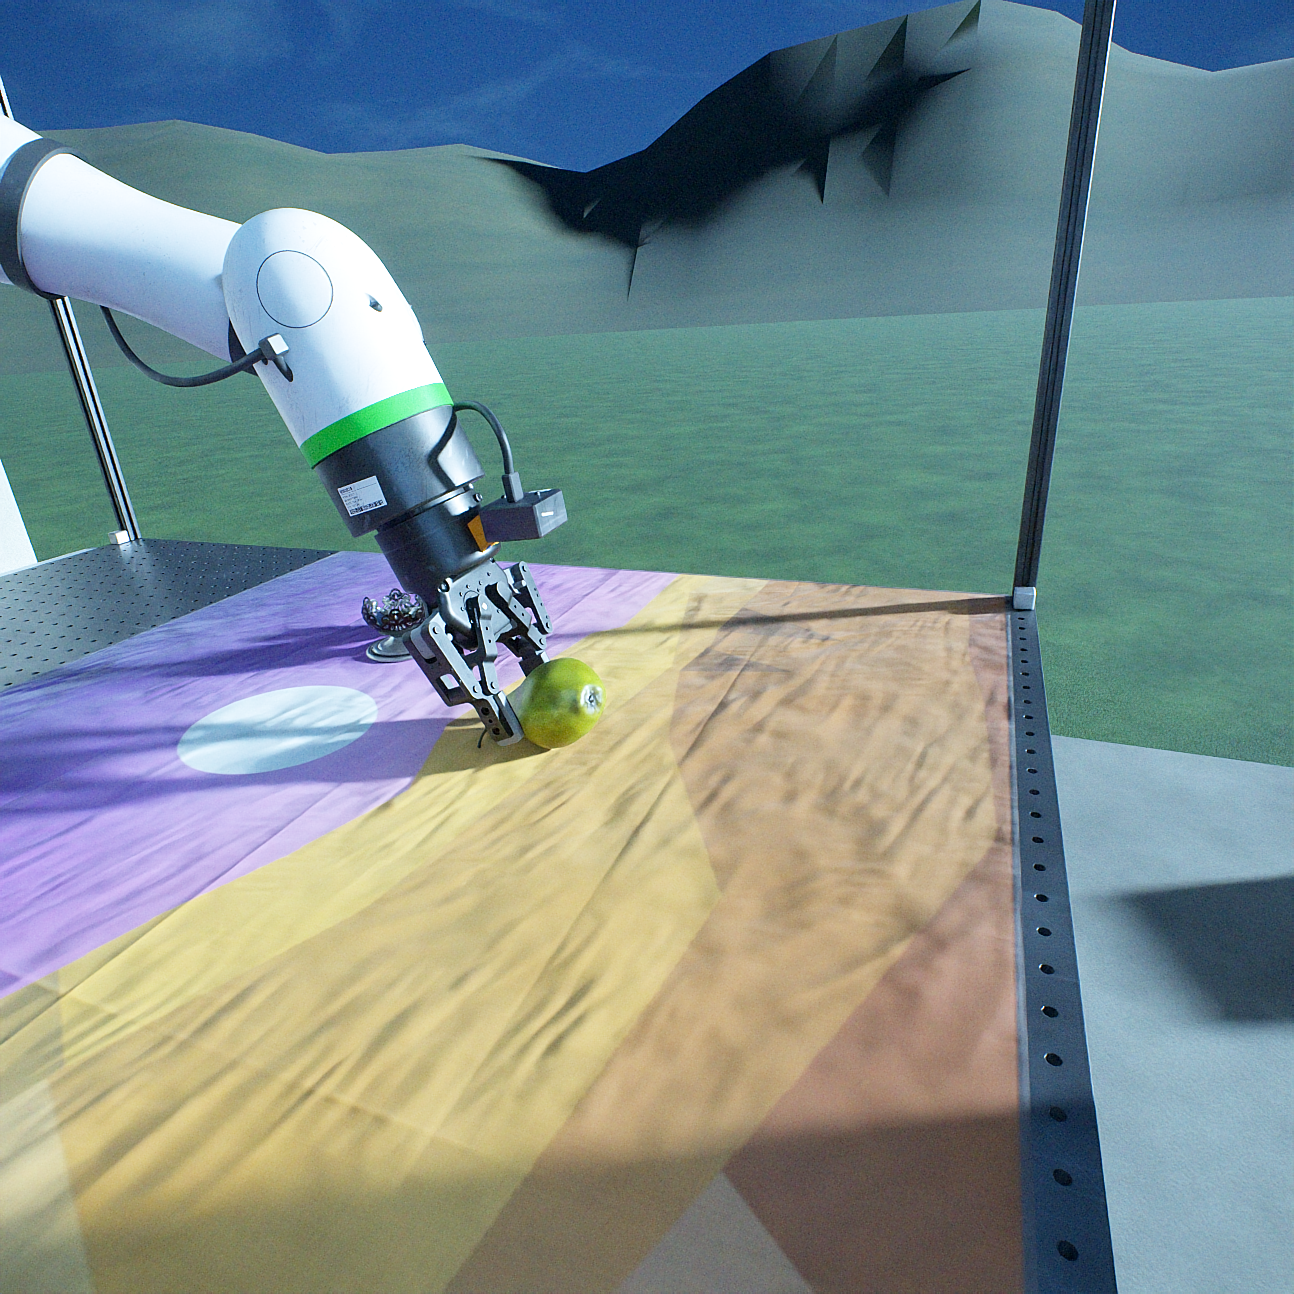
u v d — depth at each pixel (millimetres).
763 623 783
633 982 377
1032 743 552
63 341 1152
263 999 380
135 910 445
